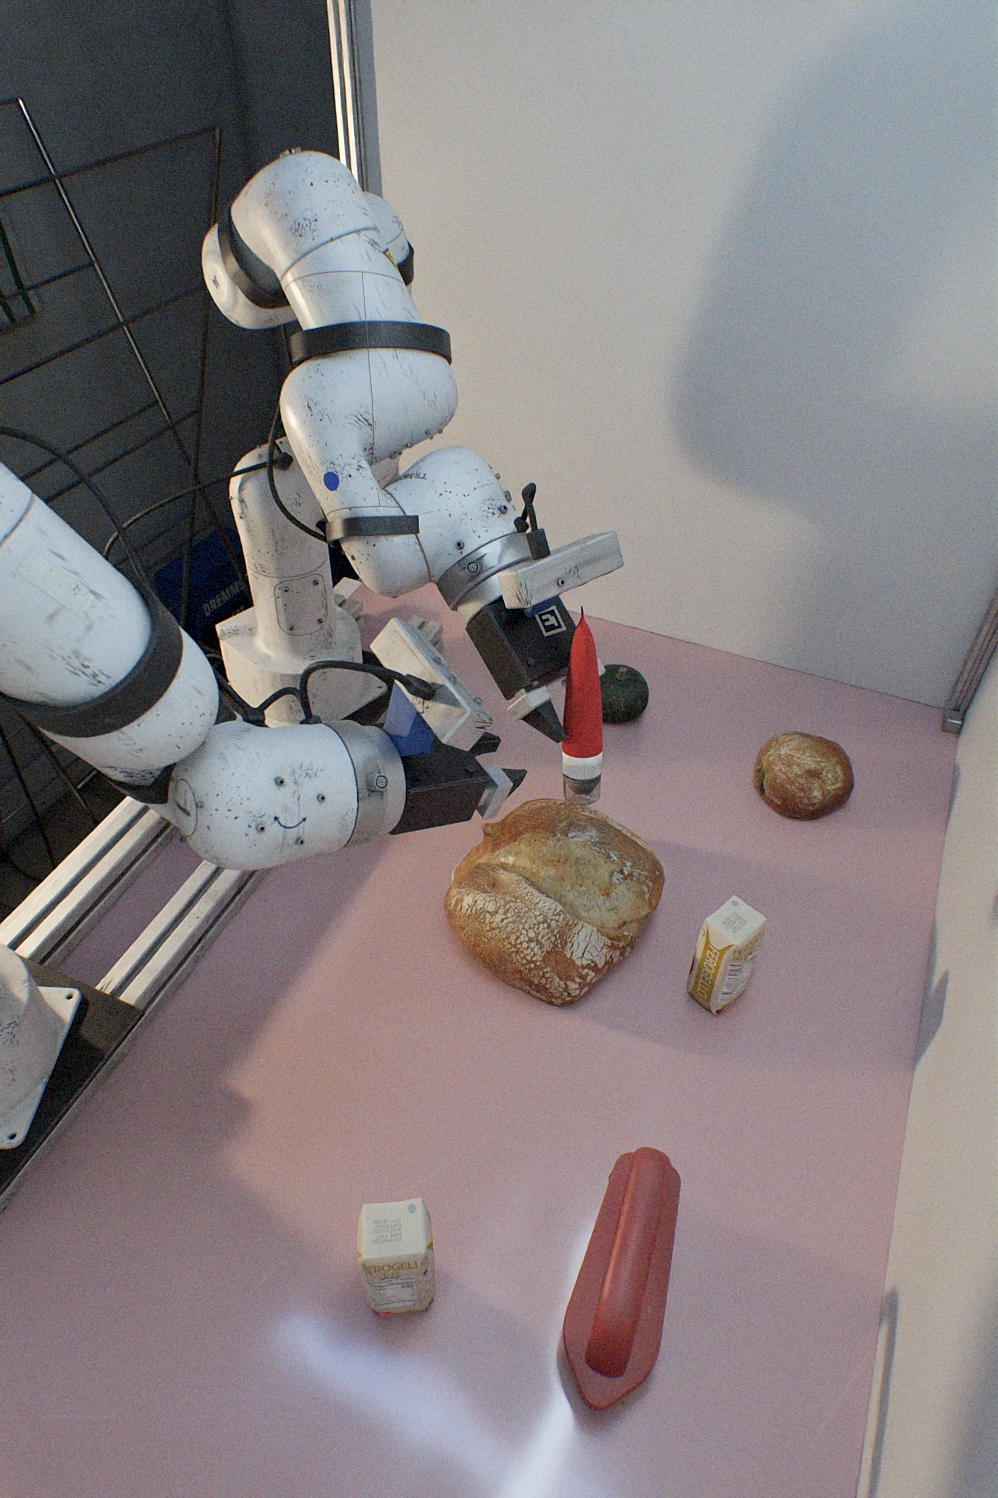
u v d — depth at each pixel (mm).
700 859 962
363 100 962
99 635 444
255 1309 666
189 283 2010
